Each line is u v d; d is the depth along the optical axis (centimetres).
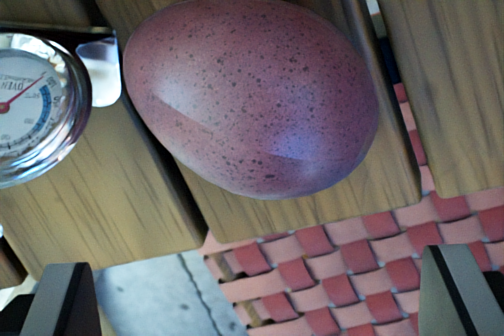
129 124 28.2
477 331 11.1
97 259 32.2
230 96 20.4
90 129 28.6
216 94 20.5
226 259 69.4
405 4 24.0
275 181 21.5
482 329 11.2
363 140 21.8
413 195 27.8
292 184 21.6
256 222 29.7
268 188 21.8
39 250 32.5
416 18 24.2
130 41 22.5
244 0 21.8
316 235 66.2
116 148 28.9
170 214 30.2
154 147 28.8
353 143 21.5
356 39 24.9
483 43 24.3
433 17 24.1
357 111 21.2
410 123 58.4
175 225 30.5
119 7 25.6
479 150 26.4
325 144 20.9
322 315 70.8
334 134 20.9
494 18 23.8
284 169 21.1
